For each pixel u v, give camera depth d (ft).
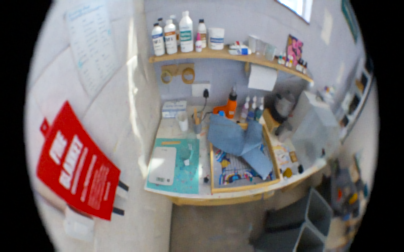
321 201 1.165
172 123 2.782
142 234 1.455
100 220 0.603
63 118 0.280
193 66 2.373
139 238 1.311
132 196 1.444
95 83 0.747
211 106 3.149
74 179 0.341
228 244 2.964
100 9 0.467
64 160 0.263
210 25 1.819
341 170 1.071
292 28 1.432
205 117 2.891
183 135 2.555
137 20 1.332
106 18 0.631
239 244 2.898
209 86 2.624
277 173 1.696
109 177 0.840
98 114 0.856
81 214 0.325
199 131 2.521
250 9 1.477
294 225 1.492
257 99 2.958
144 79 1.982
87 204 0.420
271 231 2.647
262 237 2.422
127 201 1.275
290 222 1.645
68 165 0.301
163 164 2.045
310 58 1.719
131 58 1.453
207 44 2.025
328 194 1.636
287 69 1.571
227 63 2.364
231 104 2.557
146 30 1.743
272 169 1.740
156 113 2.718
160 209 2.581
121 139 1.328
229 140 2.167
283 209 2.415
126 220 1.119
